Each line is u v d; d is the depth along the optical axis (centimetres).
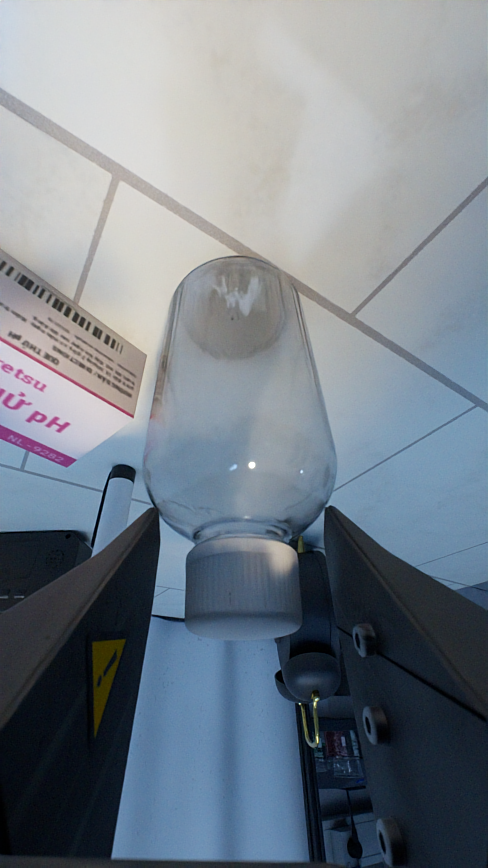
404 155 12.4
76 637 5.8
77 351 15.5
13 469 27.7
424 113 11.6
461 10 9.8
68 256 15.1
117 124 11.7
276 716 68.9
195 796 56.3
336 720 83.6
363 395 21.7
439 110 11.5
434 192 13.3
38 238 14.5
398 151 12.4
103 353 16.6
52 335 14.8
